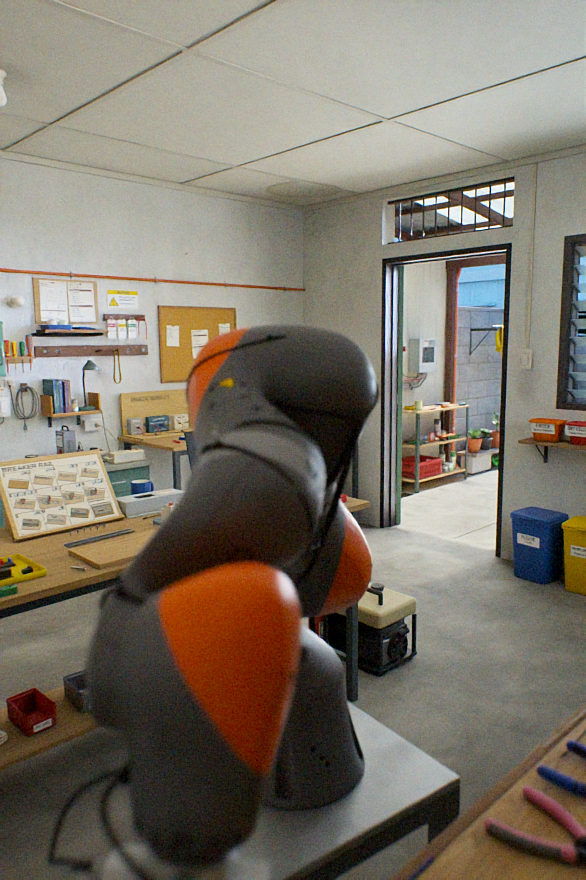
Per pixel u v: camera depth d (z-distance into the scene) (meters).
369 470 5.353
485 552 4.696
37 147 3.832
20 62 2.679
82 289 4.297
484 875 0.771
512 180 4.313
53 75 2.809
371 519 5.393
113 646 0.483
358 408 0.785
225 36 2.462
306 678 1.082
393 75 2.838
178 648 0.464
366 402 0.790
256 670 0.467
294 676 0.498
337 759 1.096
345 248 5.286
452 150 3.968
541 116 3.388
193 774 0.462
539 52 2.634
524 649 3.231
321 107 3.213
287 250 5.503
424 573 4.286
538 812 0.872
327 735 1.092
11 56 2.624
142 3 2.221
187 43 2.517
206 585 0.491
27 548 2.107
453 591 3.977
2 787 2.274
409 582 4.130
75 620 3.620
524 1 2.238
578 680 2.937
